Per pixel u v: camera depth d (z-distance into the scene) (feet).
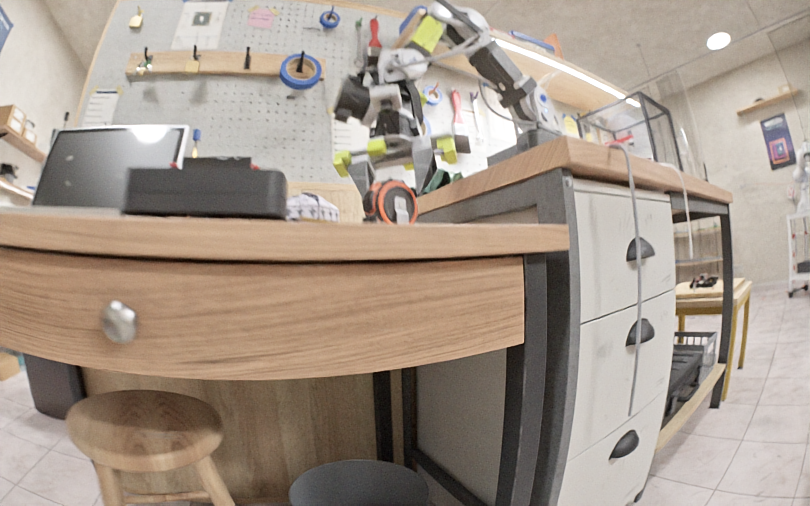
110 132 1.649
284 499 2.334
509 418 1.226
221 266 0.875
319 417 2.615
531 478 1.139
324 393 2.673
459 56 3.408
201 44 2.693
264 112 2.859
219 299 0.858
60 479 1.322
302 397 2.599
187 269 0.837
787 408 1.325
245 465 2.276
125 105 2.364
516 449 1.147
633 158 1.591
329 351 0.948
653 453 1.624
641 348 1.576
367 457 2.688
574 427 1.297
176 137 1.815
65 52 6.003
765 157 6.778
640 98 2.629
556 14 7.610
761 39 5.266
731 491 0.961
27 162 5.117
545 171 1.498
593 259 1.458
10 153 4.274
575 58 9.651
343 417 2.689
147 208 0.839
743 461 1.196
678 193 2.012
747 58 6.602
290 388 2.578
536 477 1.295
